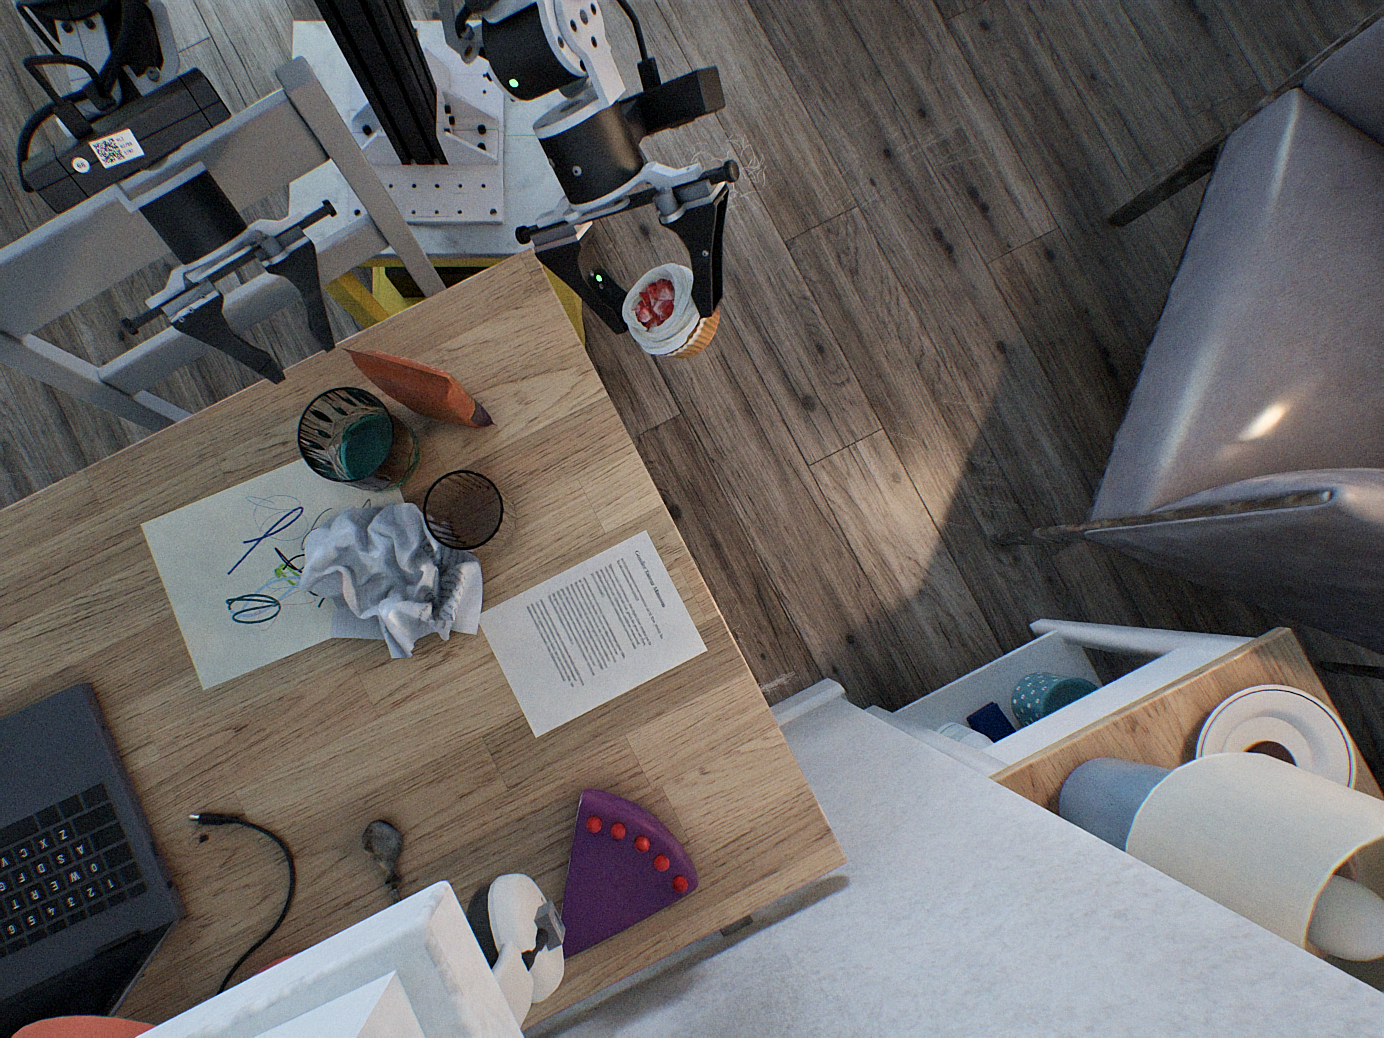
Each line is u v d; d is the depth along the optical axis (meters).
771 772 0.728
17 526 0.745
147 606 0.740
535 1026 0.761
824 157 1.521
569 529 0.742
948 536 1.479
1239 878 0.600
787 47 1.534
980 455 1.487
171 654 0.738
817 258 1.510
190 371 1.508
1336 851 0.553
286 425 0.749
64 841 0.712
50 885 0.710
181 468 0.747
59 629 0.740
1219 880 0.615
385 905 0.724
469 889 0.724
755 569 1.478
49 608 0.741
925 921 0.617
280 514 0.744
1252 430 1.017
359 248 0.856
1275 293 1.034
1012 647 1.467
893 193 1.516
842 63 1.531
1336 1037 0.371
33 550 0.744
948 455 1.488
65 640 0.739
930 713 1.362
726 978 0.677
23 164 0.486
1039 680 1.311
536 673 0.734
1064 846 0.623
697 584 0.738
